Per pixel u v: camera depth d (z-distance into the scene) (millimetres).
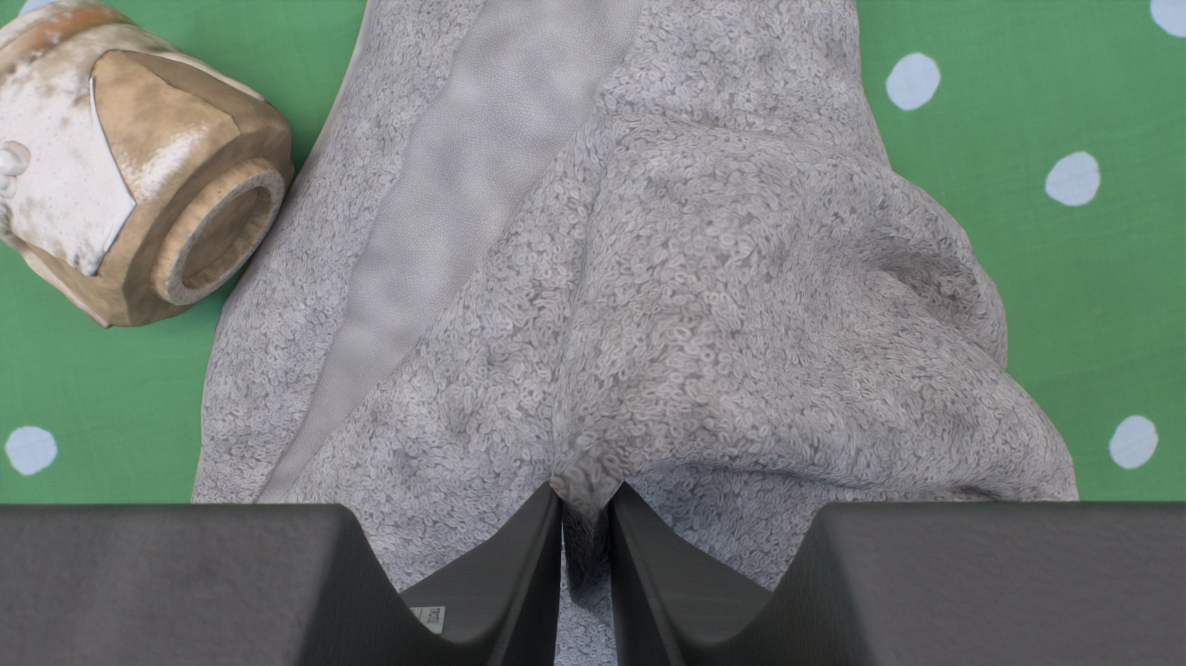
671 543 98
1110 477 231
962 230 168
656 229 134
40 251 181
